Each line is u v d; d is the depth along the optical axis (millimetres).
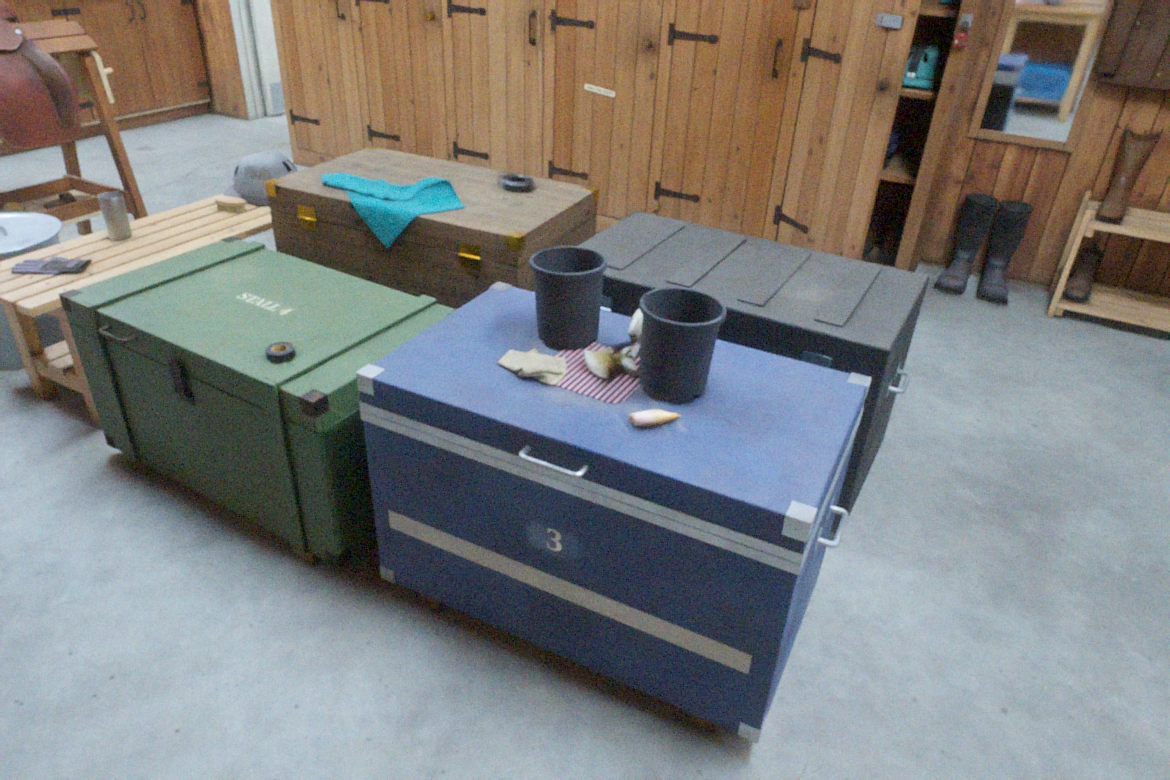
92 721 1616
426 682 1732
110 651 1764
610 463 1420
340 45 4351
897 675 1804
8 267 2379
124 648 1772
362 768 1556
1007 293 3563
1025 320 3452
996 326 3388
